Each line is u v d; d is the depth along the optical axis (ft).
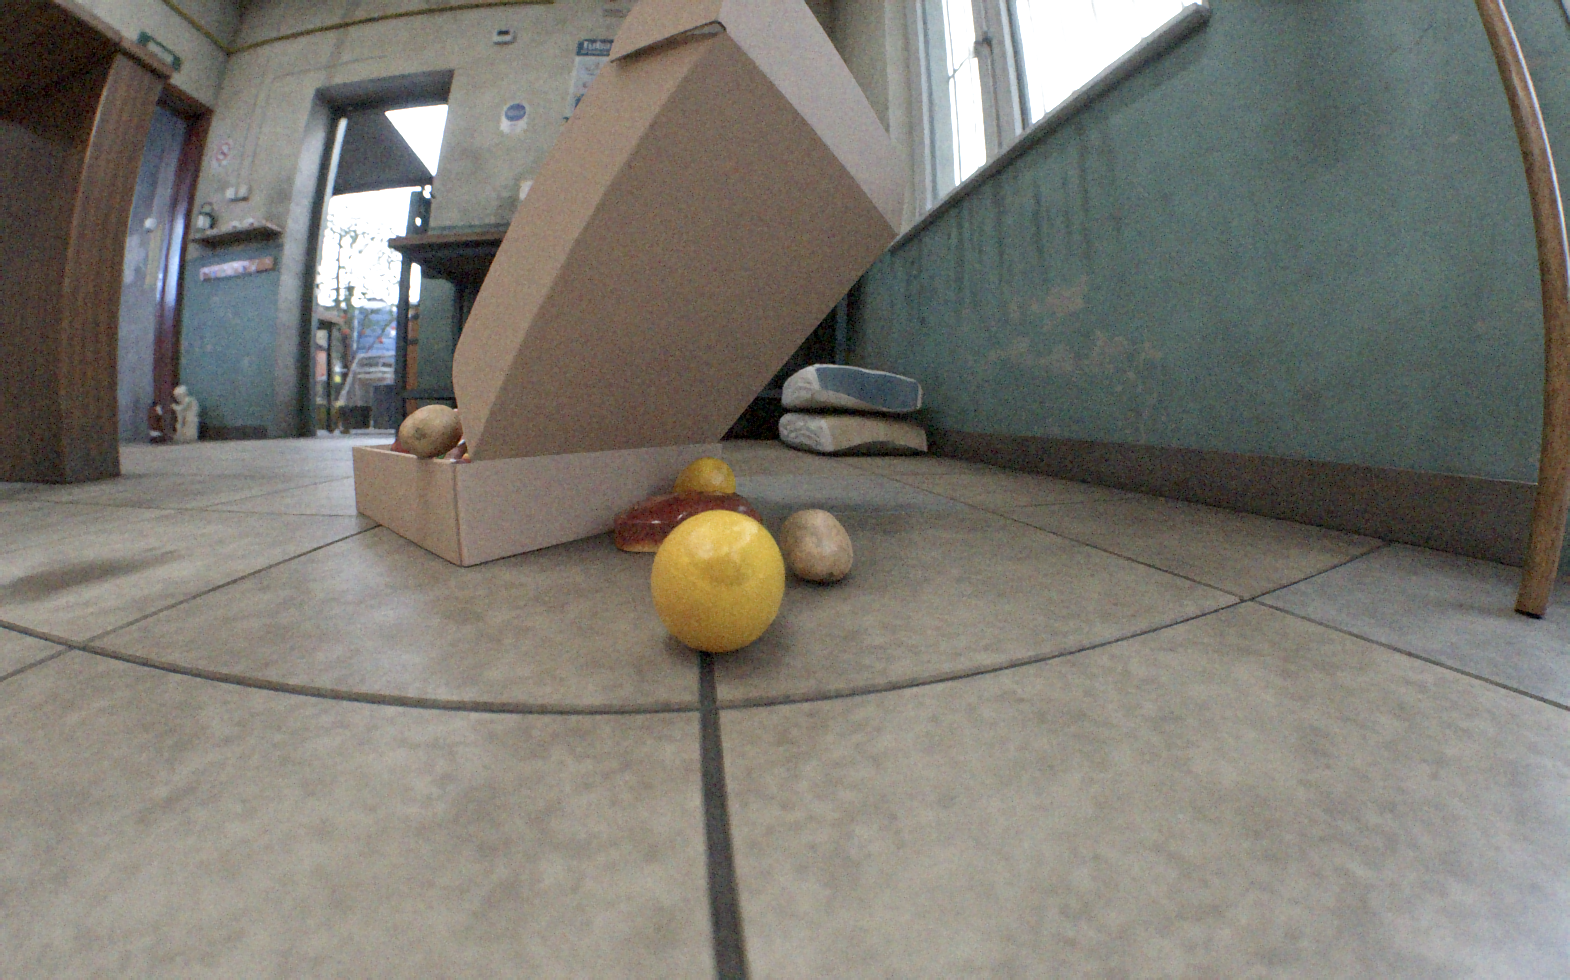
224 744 0.280
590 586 0.900
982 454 3.763
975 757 0.431
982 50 3.723
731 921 0.258
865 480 2.639
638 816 0.345
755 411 8.094
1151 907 0.227
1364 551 0.968
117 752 0.197
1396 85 0.795
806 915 0.260
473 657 0.575
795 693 0.565
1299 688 0.444
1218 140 1.582
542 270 0.775
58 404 1.134
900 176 1.356
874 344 6.238
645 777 0.396
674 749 0.442
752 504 1.857
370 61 5.748
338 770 0.311
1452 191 0.729
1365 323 1.113
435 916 0.209
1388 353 1.042
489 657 0.582
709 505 1.195
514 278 0.822
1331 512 1.258
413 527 1.065
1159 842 0.283
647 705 0.523
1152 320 2.130
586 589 0.882
